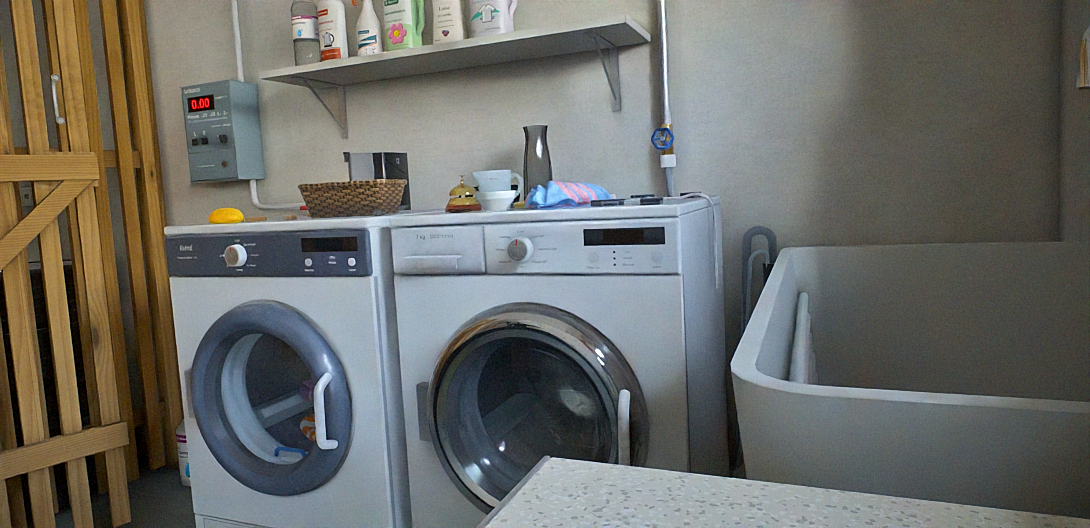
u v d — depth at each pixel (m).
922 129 1.500
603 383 1.170
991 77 1.440
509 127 1.895
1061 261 0.871
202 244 1.549
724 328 1.660
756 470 0.362
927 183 1.507
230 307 1.540
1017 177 1.440
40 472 1.815
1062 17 1.375
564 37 1.609
